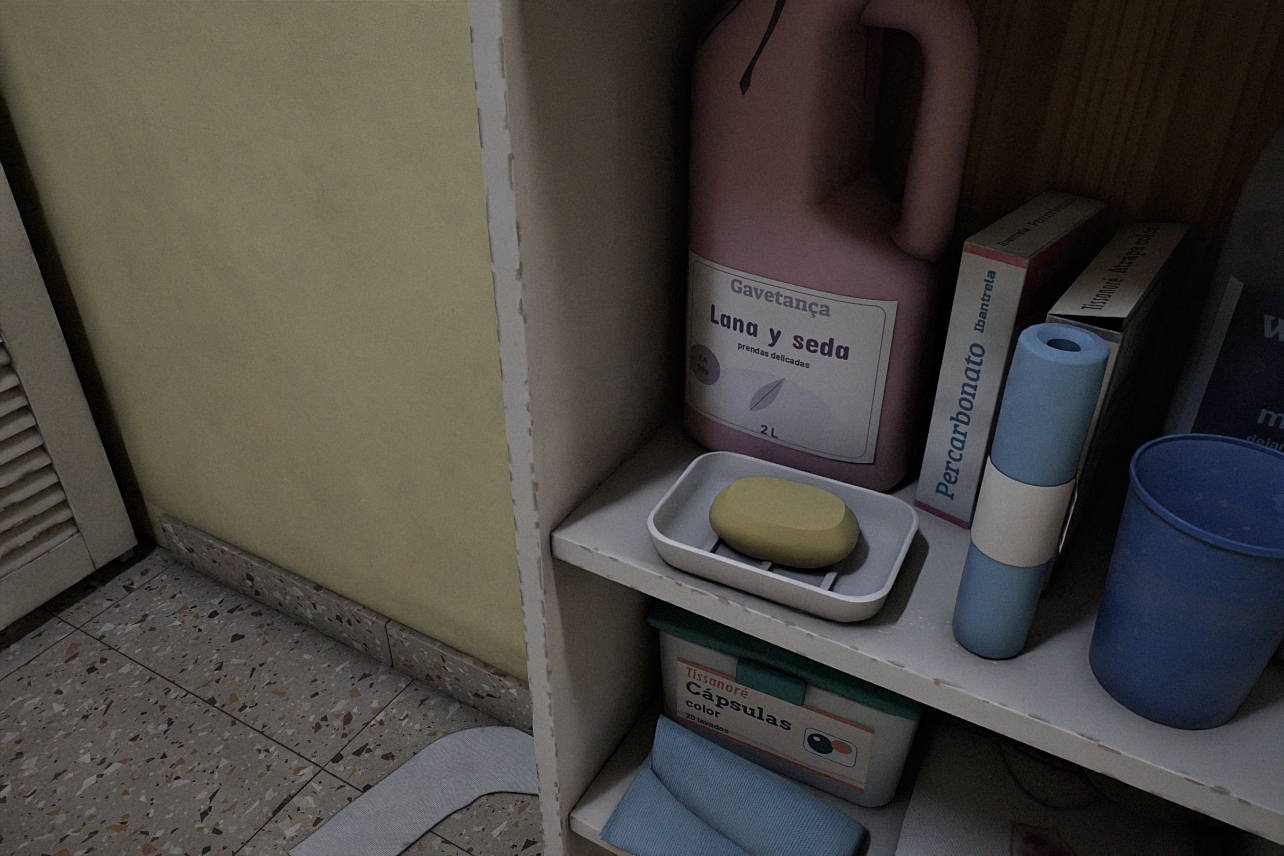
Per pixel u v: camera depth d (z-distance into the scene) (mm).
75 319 1123
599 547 492
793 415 512
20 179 1040
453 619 1020
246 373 998
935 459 500
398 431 915
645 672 680
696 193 492
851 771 612
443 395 858
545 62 392
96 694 1080
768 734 631
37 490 1115
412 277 806
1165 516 355
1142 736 394
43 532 1135
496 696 1028
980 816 604
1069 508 392
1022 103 491
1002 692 413
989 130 505
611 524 508
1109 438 469
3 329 1030
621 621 618
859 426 499
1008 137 502
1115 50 460
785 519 461
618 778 650
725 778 612
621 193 472
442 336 822
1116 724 399
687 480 509
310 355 928
